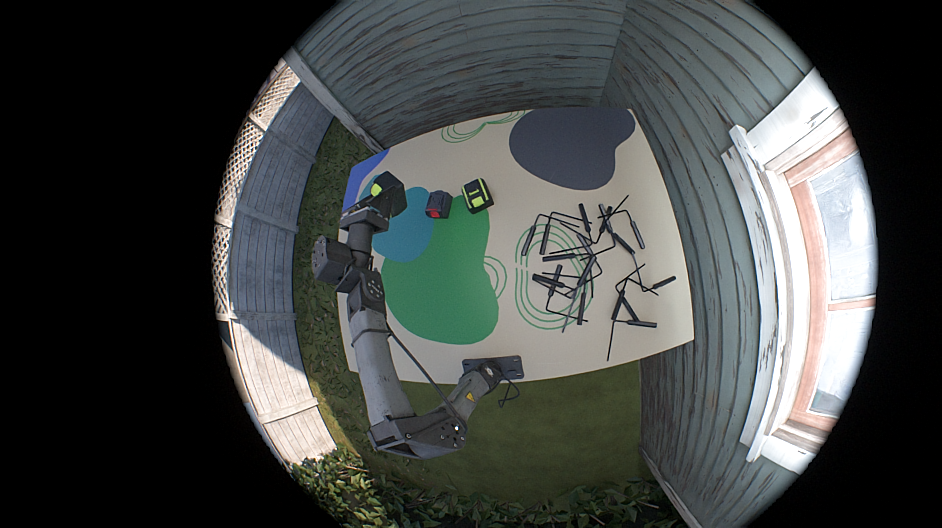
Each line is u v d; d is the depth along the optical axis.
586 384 1.252
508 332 0.590
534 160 0.669
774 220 0.263
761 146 0.251
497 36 0.590
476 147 0.678
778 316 0.274
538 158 0.671
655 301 0.606
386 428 0.138
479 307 0.599
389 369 0.208
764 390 0.265
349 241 0.268
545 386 1.249
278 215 0.986
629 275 0.609
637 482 0.996
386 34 0.313
